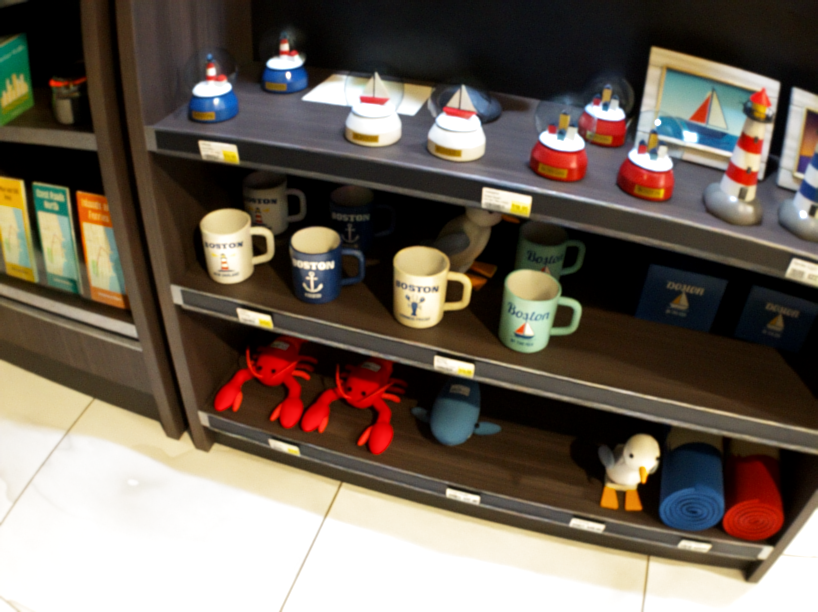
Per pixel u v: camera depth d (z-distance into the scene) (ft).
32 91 4.242
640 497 3.766
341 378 4.454
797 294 3.158
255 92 3.347
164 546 3.758
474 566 3.812
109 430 4.441
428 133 2.997
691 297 3.344
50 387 4.709
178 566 3.659
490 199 2.643
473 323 3.411
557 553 3.894
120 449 4.318
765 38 2.832
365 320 3.387
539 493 3.783
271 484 4.209
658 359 3.256
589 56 3.217
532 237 3.680
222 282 3.555
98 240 3.770
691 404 2.975
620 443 4.102
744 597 3.567
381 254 3.856
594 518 3.633
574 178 2.690
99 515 3.870
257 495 4.132
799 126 2.721
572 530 3.902
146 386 4.224
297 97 3.298
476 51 3.381
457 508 4.075
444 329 3.363
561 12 3.122
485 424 4.084
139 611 3.375
